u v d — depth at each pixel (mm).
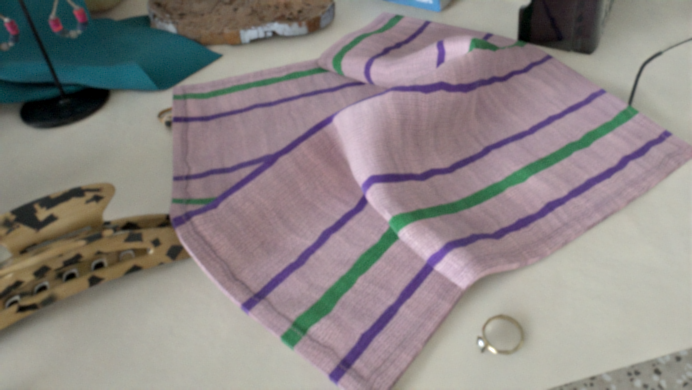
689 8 566
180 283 300
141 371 261
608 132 399
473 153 380
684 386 256
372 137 347
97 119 417
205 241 301
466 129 399
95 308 288
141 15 550
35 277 270
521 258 305
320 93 438
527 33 501
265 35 506
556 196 347
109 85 434
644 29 530
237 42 500
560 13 480
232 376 259
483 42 437
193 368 262
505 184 356
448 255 295
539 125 405
